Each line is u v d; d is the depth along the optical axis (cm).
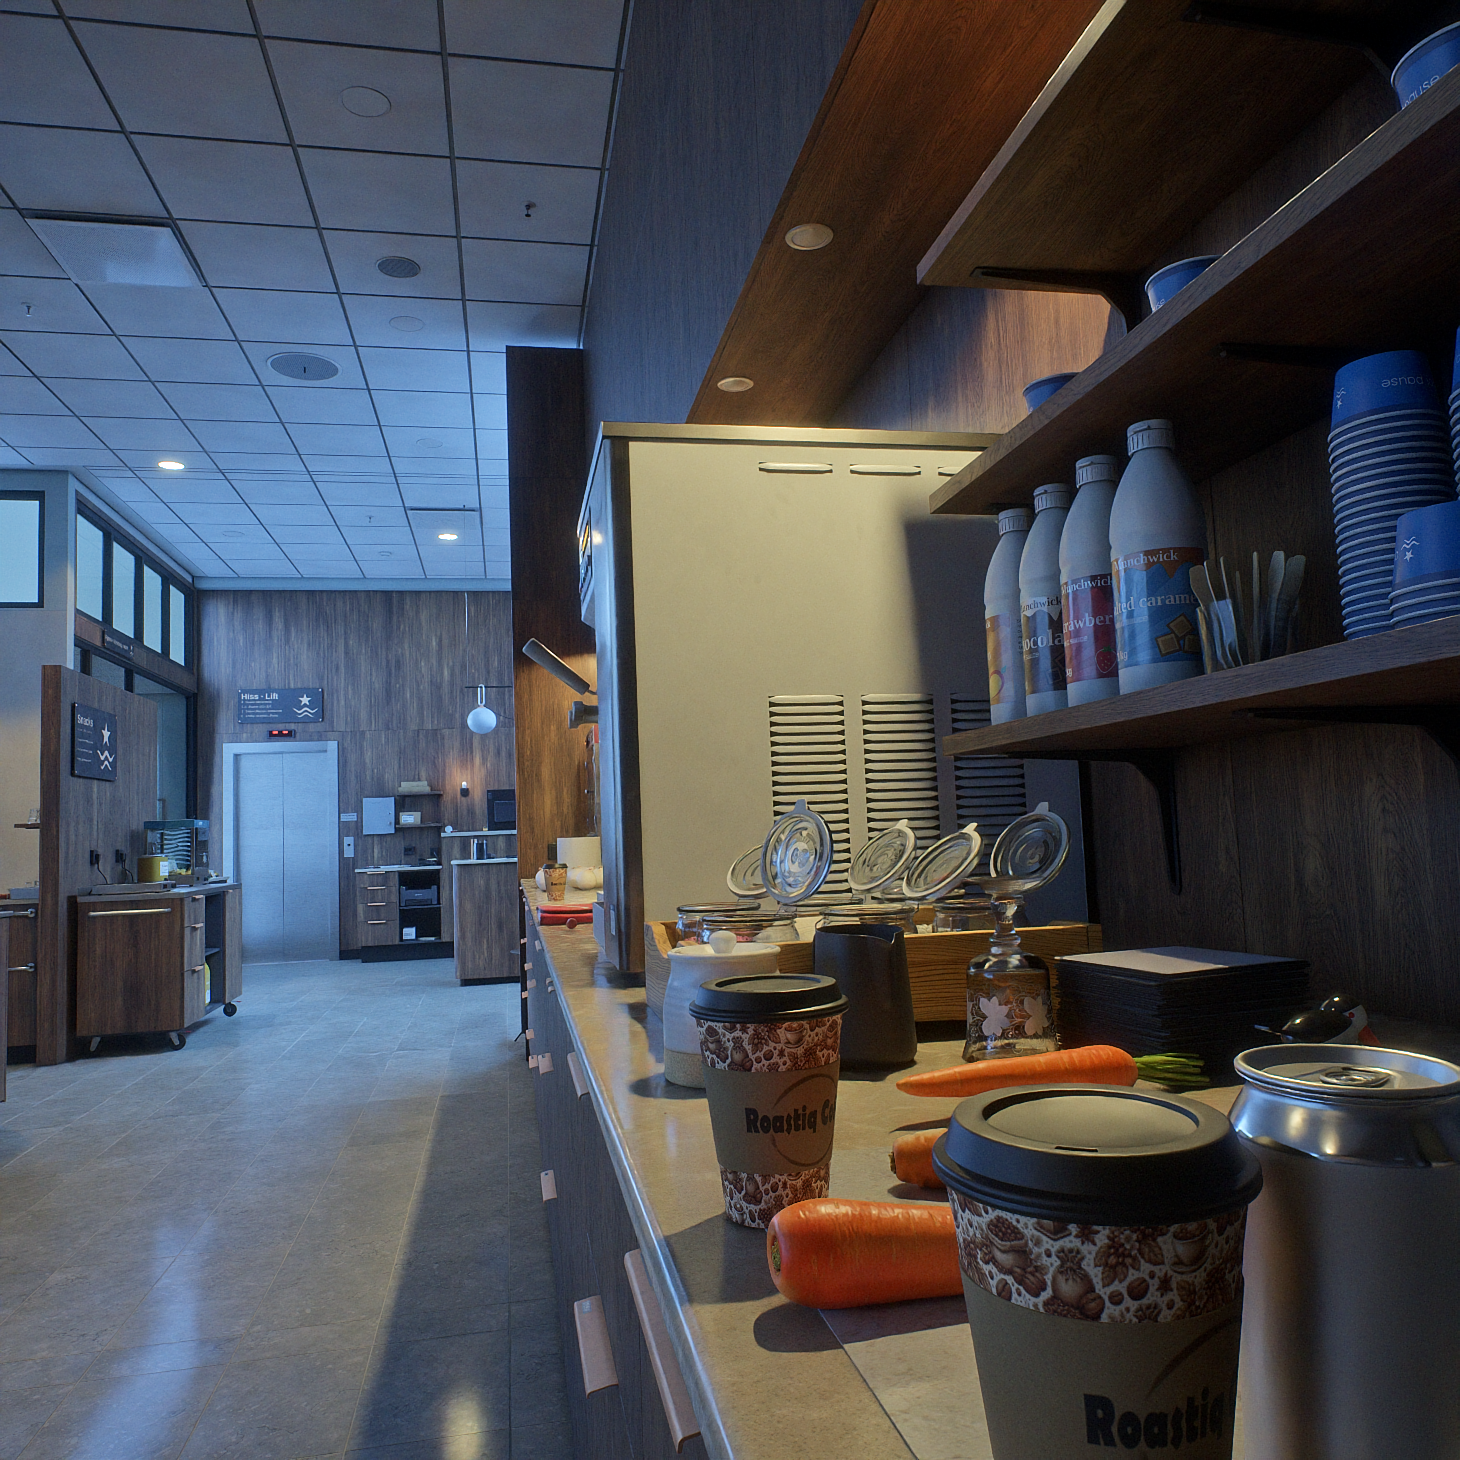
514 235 514.7
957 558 162.5
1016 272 145.6
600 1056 103.3
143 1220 351.0
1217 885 135.1
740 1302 48.2
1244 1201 27.7
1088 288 148.0
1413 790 105.8
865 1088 86.6
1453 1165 29.4
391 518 952.2
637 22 359.3
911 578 160.9
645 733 151.7
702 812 152.2
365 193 477.3
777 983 61.3
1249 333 94.7
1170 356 98.8
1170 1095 32.7
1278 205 122.2
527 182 473.8
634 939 148.7
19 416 703.2
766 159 195.3
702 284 257.8
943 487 141.2
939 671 160.5
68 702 648.9
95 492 856.7
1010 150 121.0
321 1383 239.5
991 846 159.5
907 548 161.2
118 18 372.9
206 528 960.8
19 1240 337.4
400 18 377.4
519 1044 626.5
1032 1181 28.0
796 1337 44.7
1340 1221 29.7
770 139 192.2
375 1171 393.4
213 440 756.4
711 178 244.4
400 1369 244.4
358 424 737.5
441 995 841.1
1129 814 153.8
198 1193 376.4
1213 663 104.7
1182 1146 28.0
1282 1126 31.1
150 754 796.6
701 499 156.0
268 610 1151.1
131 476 822.0
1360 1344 29.4
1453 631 66.1
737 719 154.2
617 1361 100.3
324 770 1157.0
